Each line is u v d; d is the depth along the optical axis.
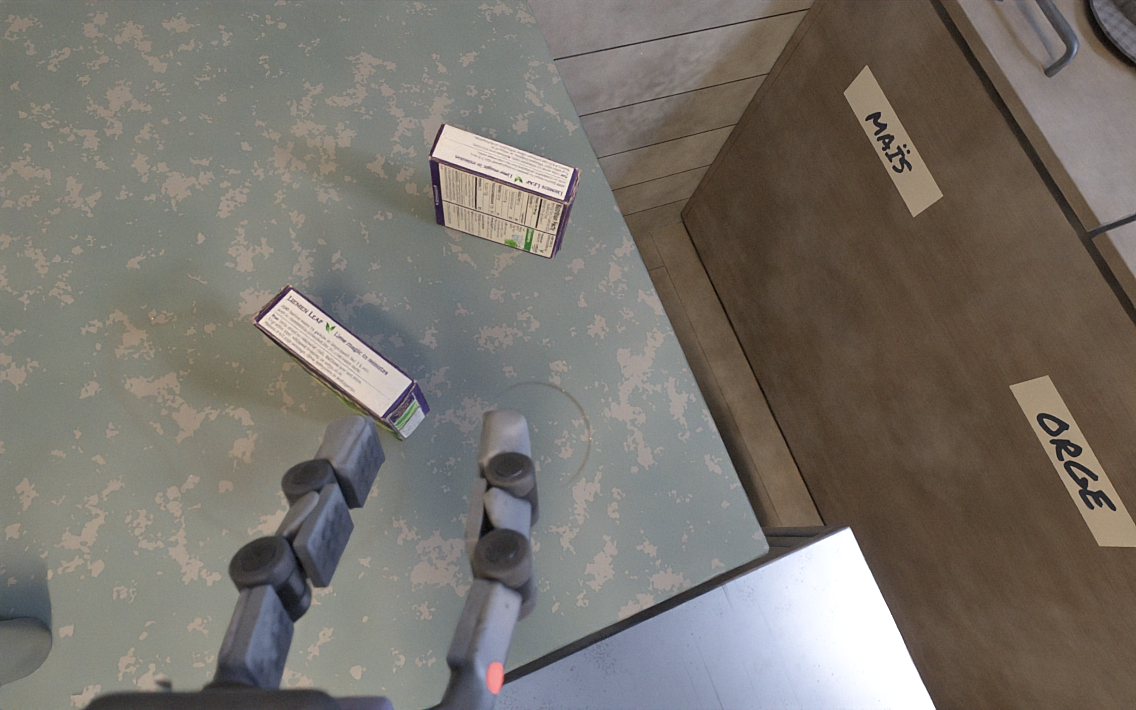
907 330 0.810
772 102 0.917
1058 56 0.599
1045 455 0.679
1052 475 0.678
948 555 0.871
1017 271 0.642
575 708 0.370
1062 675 0.751
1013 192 0.620
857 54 0.745
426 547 0.337
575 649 0.381
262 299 0.363
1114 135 0.579
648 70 0.794
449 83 0.428
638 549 0.355
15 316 0.339
